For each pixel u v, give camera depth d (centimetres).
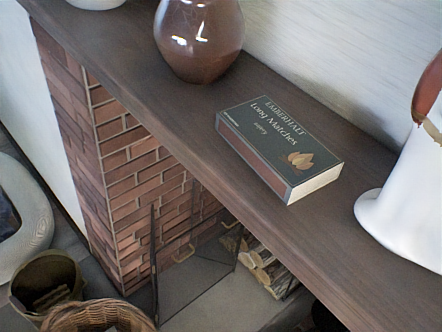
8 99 199.8
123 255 169.6
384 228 32.5
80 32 51.9
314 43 43.8
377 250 33.2
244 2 49.2
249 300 198.8
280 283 199.7
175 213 177.3
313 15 42.4
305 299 201.8
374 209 33.1
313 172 35.5
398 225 31.8
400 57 37.1
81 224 195.3
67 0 55.8
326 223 34.6
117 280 186.3
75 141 137.1
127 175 139.8
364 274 31.6
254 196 35.9
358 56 40.4
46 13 54.3
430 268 31.6
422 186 28.6
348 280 31.1
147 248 179.5
